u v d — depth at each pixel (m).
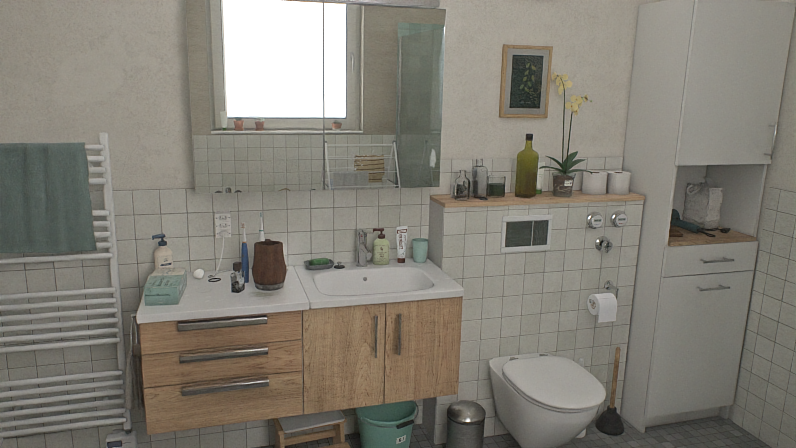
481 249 2.739
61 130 2.339
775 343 2.889
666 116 2.769
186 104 2.445
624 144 3.060
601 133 3.015
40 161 2.240
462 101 2.773
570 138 2.972
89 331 2.430
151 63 2.377
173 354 2.175
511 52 2.769
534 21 2.788
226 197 2.557
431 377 2.497
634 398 3.071
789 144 2.787
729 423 3.138
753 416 3.027
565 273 2.895
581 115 2.961
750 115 2.773
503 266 2.791
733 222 3.070
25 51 2.249
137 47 2.351
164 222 2.508
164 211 2.499
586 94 2.944
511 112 2.833
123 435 2.574
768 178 2.900
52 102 2.310
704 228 3.075
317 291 2.377
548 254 2.845
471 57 2.740
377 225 2.774
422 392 2.500
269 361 2.283
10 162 2.213
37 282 2.421
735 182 3.047
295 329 2.285
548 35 2.822
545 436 2.517
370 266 2.710
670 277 2.845
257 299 2.276
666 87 2.761
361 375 2.405
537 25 2.796
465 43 2.718
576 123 2.963
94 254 2.374
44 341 2.477
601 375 3.090
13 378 2.473
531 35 2.798
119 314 2.456
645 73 2.890
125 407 2.361
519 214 2.756
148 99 2.402
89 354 2.538
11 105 2.274
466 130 2.809
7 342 2.353
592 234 2.890
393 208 2.778
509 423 2.722
